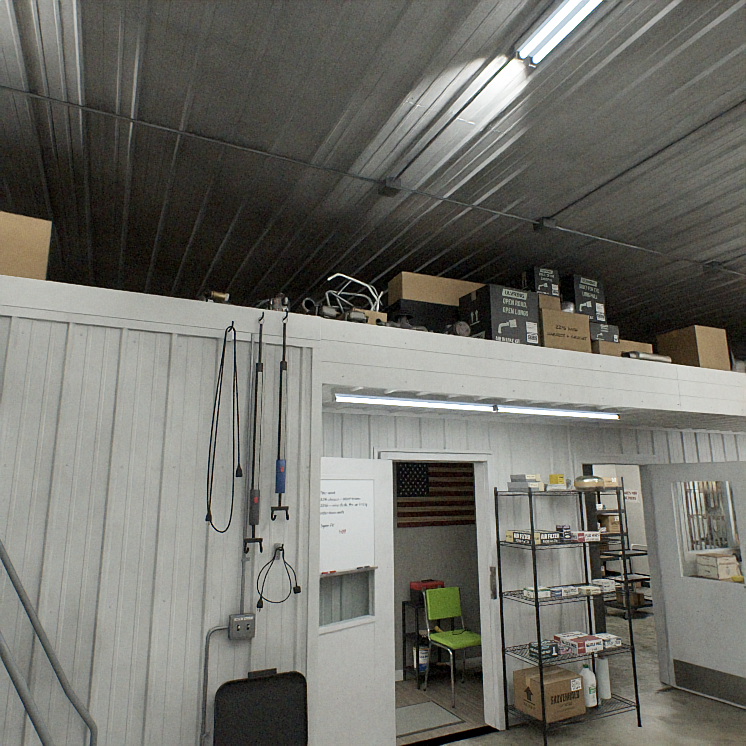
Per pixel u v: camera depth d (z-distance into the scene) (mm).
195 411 2783
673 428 5814
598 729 4272
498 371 3664
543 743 4047
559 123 2819
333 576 3970
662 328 6572
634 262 4600
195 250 4320
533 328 3965
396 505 5688
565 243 4226
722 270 4595
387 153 3066
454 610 5319
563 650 4227
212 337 2877
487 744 4036
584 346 4114
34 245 2749
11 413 2443
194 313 2847
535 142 2975
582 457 5185
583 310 4331
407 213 3748
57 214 3736
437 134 2849
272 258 4480
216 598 2666
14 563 2348
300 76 2484
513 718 4366
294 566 2855
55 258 4458
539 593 4226
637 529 10345
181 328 2808
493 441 4803
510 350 3740
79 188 3411
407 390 3471
